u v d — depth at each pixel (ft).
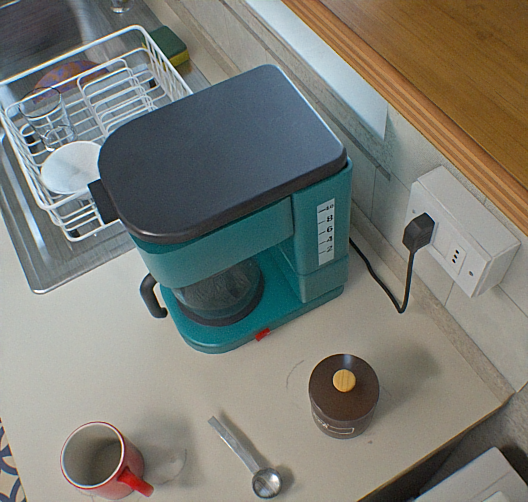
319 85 2.703
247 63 3.380
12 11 4.475
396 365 2.621
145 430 2.570
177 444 2.524
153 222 1.865
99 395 2.676
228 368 2.689
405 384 2.571
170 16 4.146
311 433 2.496
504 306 2.132
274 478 2.407
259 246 2.102
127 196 1.933
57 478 2.492
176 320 2.701
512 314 2.108
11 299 2.999
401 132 2.189
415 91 0.709
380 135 2.437
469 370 2.577
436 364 2.606
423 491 4.731
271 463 2.445
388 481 2.399
